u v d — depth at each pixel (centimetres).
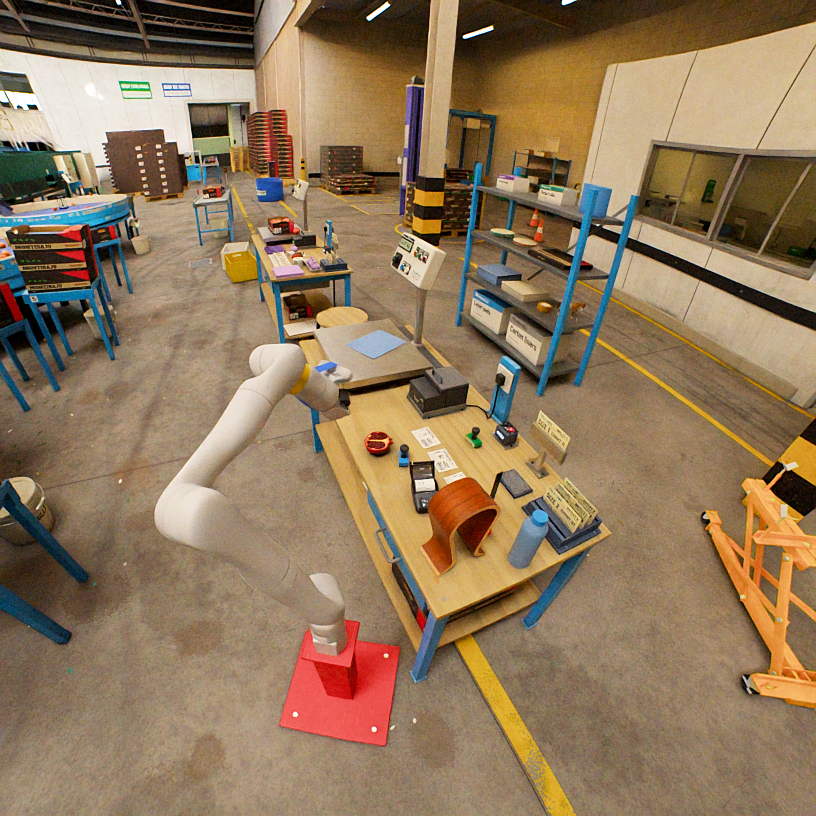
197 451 58.9
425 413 152.3
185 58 1705.9
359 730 121.0
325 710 125.9
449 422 152.8
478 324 360.2
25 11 1424.5
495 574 101.5
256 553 59.5
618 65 392.7
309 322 331.1
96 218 499.5
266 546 62.1
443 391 149.8
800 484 181.6
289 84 1156.5
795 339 308.7
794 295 302.1
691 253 385.9
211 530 51.1
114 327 324.2
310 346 194.7
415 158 750.7
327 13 932.4
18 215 514.0
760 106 291.6
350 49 1011.4
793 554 135.4
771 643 140.0
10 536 157.7
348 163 1127.4
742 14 547.3
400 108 1179.6
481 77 1157.1
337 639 92.0
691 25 607.2
